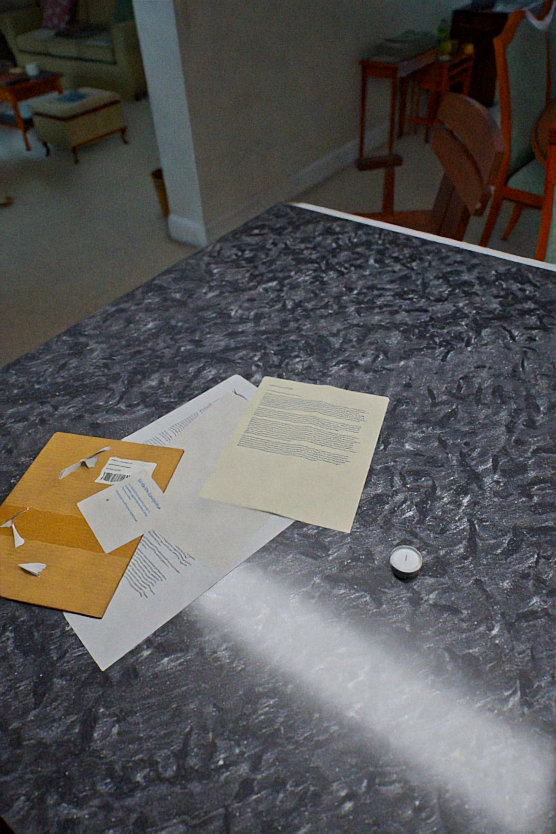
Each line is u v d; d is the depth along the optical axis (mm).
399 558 720
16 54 6165
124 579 730
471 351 1037
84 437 918
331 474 840
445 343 1058
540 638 649
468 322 1103
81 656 660
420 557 718
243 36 2915
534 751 567
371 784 554
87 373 1045
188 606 699
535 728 582
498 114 4777
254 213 3477
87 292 2998
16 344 2684
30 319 2835
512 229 3120
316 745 581
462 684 617
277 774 564
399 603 689
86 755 585
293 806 544
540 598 684
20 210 3817
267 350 1069
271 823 535
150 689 629
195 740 590
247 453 877
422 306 1151
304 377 1007
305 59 3353
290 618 681
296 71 3330
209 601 703
